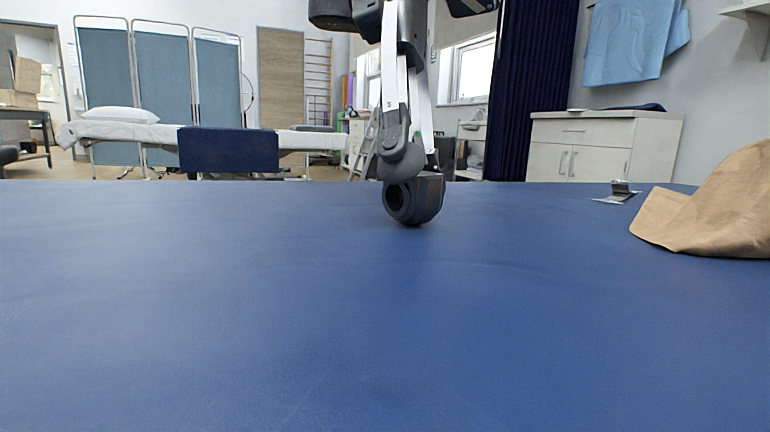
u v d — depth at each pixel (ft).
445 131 14.374
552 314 0.593
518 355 0.480
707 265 0.845
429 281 0.700
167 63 13.366
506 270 0.770
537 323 0.563
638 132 6.390
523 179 9.005
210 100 14.250
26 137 22.961
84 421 0.345
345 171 22.433
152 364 0.428
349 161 21.116
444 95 14.875
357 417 0.365
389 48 1.042
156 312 0.542
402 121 0.975
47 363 0.422
